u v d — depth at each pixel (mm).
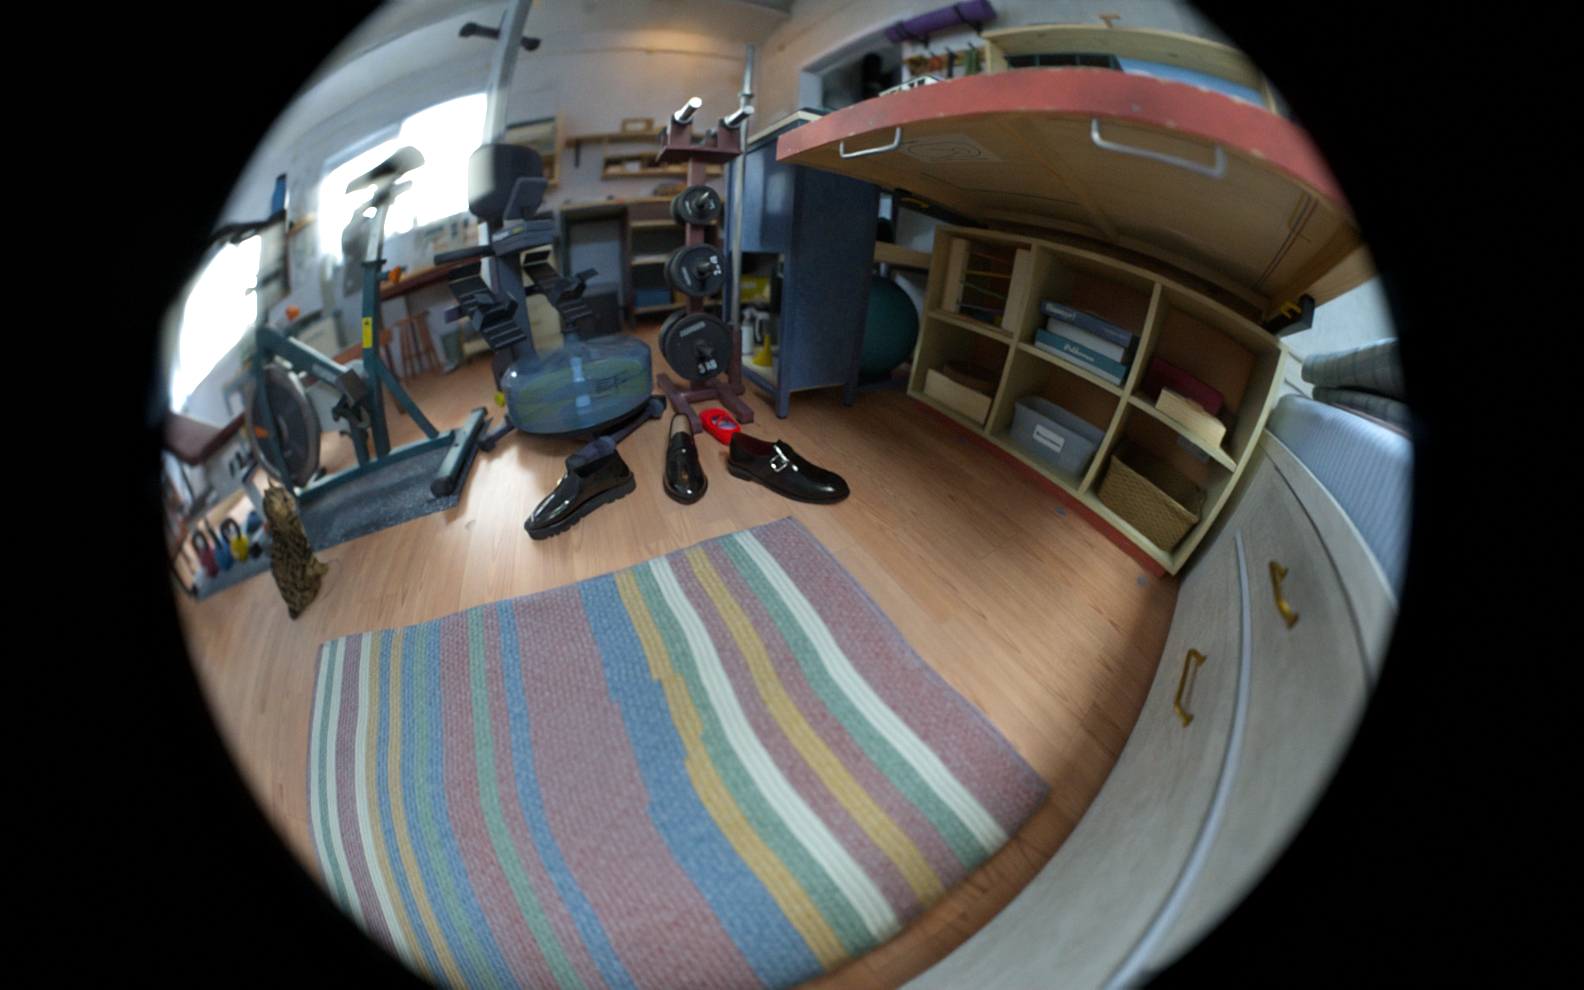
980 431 991
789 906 183
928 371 1156
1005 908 132
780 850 244
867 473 874
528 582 519
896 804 289
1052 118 178
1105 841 126
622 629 473
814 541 661
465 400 1194
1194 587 409
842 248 867
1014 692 407
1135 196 294
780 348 972
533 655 405
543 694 362
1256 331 225
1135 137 147
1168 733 189
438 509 624
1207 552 432
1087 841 150
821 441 993
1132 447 769
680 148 641
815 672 447
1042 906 98
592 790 272
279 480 326
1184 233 289
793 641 488
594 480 669
